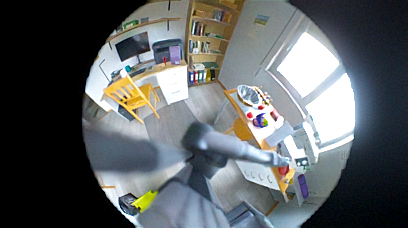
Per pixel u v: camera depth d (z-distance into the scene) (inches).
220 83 72.86
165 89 36.30
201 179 13.08
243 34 28.71
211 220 2.73
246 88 27.29
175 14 12.84
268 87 34.72
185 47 34.36
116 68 14.94
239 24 25.28
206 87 66.79
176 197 3.53
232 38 36.43
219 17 20.08
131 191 13.46
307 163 11.34
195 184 8.55
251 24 20.51
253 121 22.76
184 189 5.56
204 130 7.60
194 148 6.47
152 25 11.95
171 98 44.83
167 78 31.35
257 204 28.33
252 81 42.24
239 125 34.98
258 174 24.67
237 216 17.46
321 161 12.25
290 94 26.56
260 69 33.92
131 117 32.88
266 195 32.55
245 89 27.70
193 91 60.78
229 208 25.92
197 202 4.65
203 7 13.66
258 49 28.20
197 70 50.36
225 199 29.22
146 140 2.70
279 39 16.35
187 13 14.64
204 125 7.90
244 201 26.85
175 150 5.77
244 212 18.70
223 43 41.40
